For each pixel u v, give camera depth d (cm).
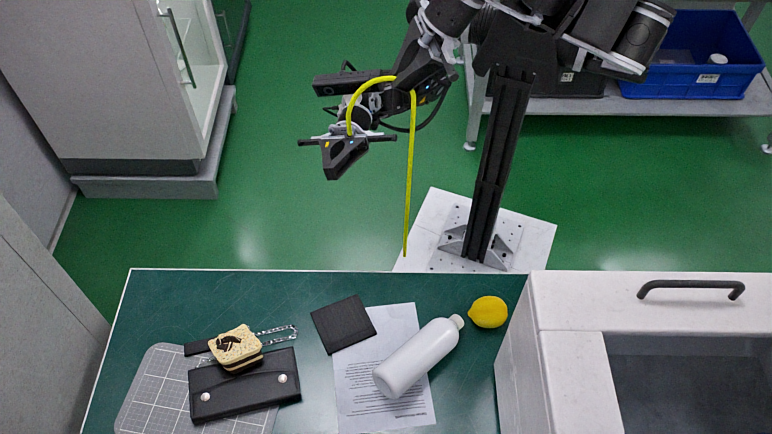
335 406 103.2
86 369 110.5
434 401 103.7
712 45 249.3
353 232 216.4
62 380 102.3
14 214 88.9
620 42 72.9
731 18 238.5
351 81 98.5
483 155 121.4
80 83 180.1
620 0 69.4
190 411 99.9
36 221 204.0
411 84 80.4
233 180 231.0
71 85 180.8
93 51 170.3
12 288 88.3
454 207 162.5
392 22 290.3
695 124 249.1
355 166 235.3
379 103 107.5
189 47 224.6
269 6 298.0
